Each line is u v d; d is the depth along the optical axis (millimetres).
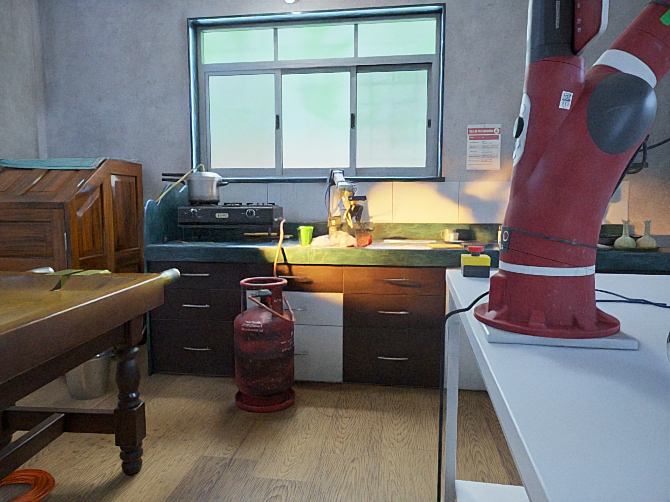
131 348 1811
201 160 3548
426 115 3354
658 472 352
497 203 3162
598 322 693
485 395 2614
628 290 1068
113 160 3119
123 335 1774
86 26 3458
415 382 2688
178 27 3359
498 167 3130
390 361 2697
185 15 3343
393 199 3259
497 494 1366
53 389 2696
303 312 2743
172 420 2316
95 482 1806
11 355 1078
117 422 1819
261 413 2393
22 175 2995
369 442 2106
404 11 3178
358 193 3291
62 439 2132
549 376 545
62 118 3559
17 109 3359
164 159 3474
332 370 2753
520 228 699
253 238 3303
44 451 2030
